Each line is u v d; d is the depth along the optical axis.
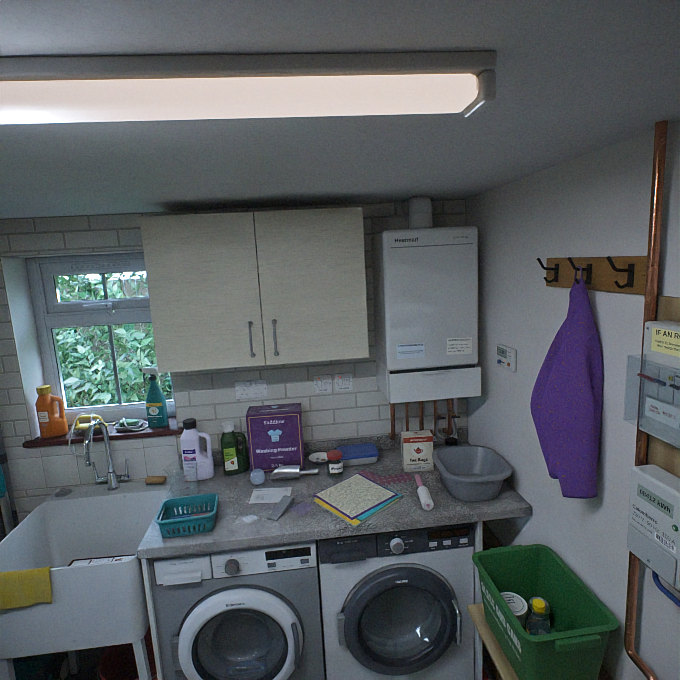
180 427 2.066
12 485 2.029
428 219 1.854
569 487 1.219
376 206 1.995
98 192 1.376
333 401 2.120
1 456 1.951
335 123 0.816
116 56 0.513
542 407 1.222
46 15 0.429
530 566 1.487
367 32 0.495
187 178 1.237
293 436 1.977
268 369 2.066
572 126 0.922
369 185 1.522
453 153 1.109
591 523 1.292
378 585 1.618
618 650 1.214
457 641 1.637
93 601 1.518
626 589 1.167
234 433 1.989
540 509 1.571
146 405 2.068
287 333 1.734
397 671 1.680
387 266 1.762
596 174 1.171
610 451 1.191
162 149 0.927
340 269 1.716
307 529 1.555
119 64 0.515
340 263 1.712
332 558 1.596
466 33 0.509
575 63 0.608
